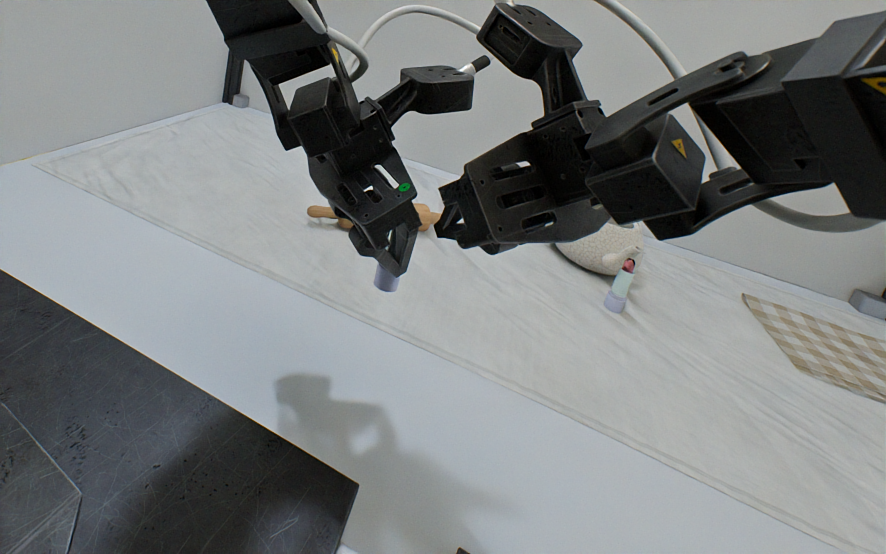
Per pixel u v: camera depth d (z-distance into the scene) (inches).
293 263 23.43
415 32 38.84
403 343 19.58
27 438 11.31
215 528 10.56
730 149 8.21
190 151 33.82
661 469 16.28
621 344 22.08
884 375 23.61
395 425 15.85
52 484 10.51
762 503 15.86
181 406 13.12
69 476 11.03
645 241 33.51
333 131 12.54
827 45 6.93
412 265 25.18
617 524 14.23
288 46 11.57
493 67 36.84
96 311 18.17
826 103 6.52
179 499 10.97
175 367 16.43
